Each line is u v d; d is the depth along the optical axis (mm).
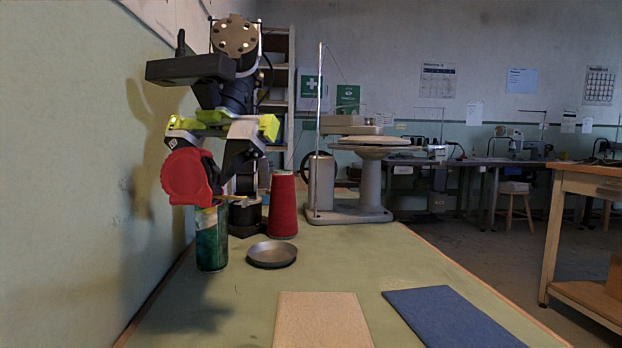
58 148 266
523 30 3331
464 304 444
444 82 3302
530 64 3397
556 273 2089
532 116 3490
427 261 601
